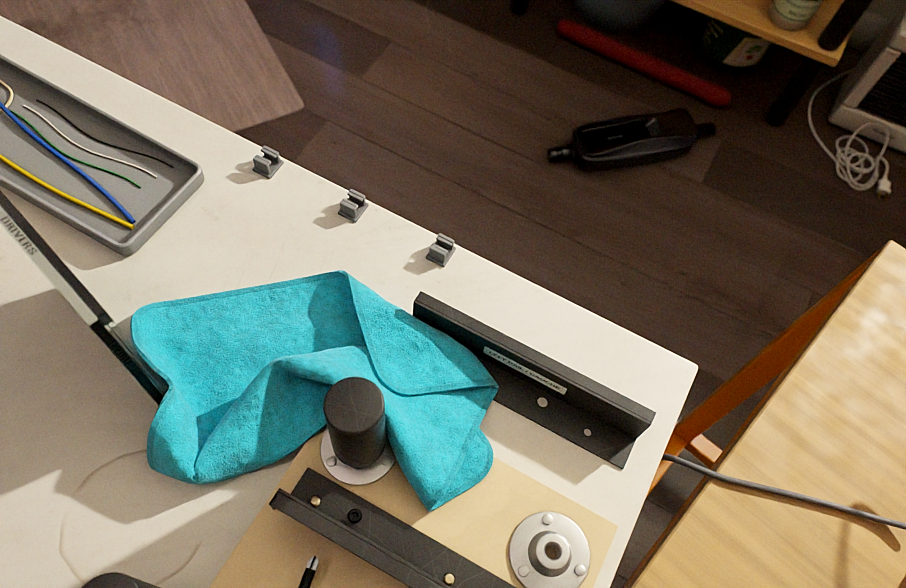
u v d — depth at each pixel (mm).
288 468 448
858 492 544
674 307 1343
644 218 1428
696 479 1201
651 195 1454
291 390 466
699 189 1470
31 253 360
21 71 573
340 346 499
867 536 530
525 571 429
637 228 1416
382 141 1462
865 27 1636
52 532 437
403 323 489
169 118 580
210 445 442
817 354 593
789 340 786
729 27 1526
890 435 567
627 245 1396
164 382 458
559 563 425
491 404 494
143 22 1547
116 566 431
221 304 508
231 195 552
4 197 373
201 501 451
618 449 485
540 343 517
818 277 1397
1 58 573
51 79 587
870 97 1480
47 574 427
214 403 474
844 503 540
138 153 556
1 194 374
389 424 433
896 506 542
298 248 536
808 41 1381
